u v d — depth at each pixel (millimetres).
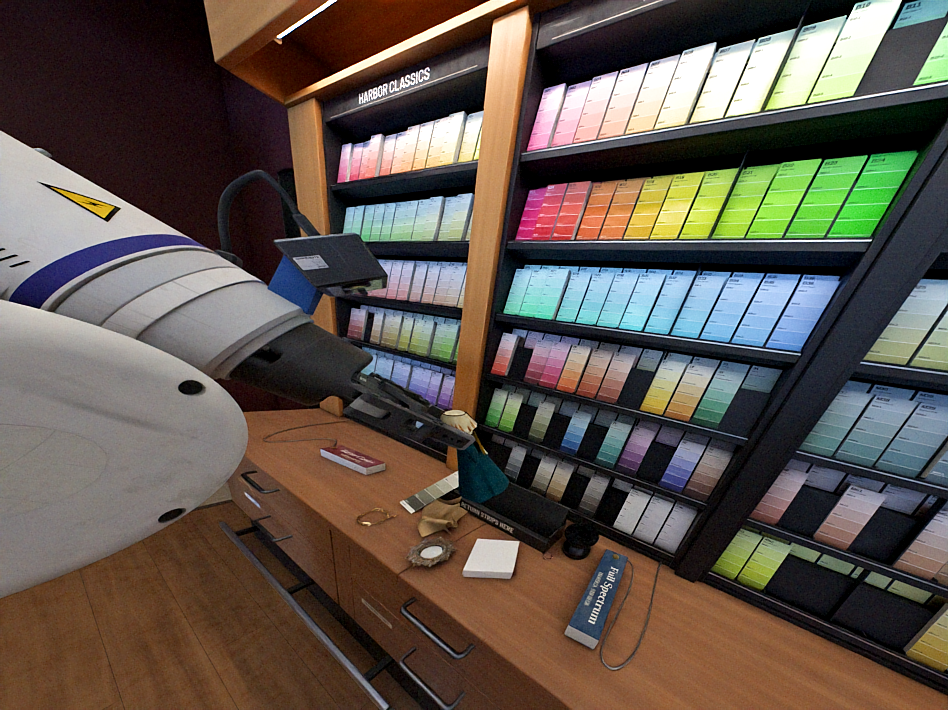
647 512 637
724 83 406
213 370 164
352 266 177
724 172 434
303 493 626
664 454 590
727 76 403
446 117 631
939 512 415
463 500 666
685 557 571
